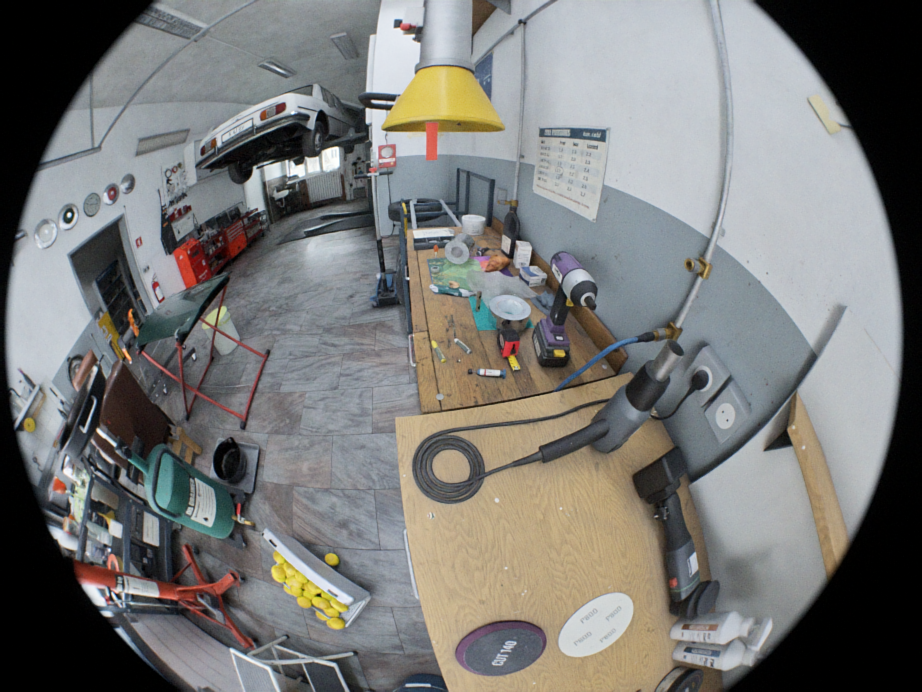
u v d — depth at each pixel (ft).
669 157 0.879
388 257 9.998
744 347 0.650
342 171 19.790
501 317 2.243
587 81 1.168
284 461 3.585
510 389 1.847
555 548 0.842
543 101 2.009
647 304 1.550
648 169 1.136
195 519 1.109
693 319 1.096
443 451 1.312
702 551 0.413
